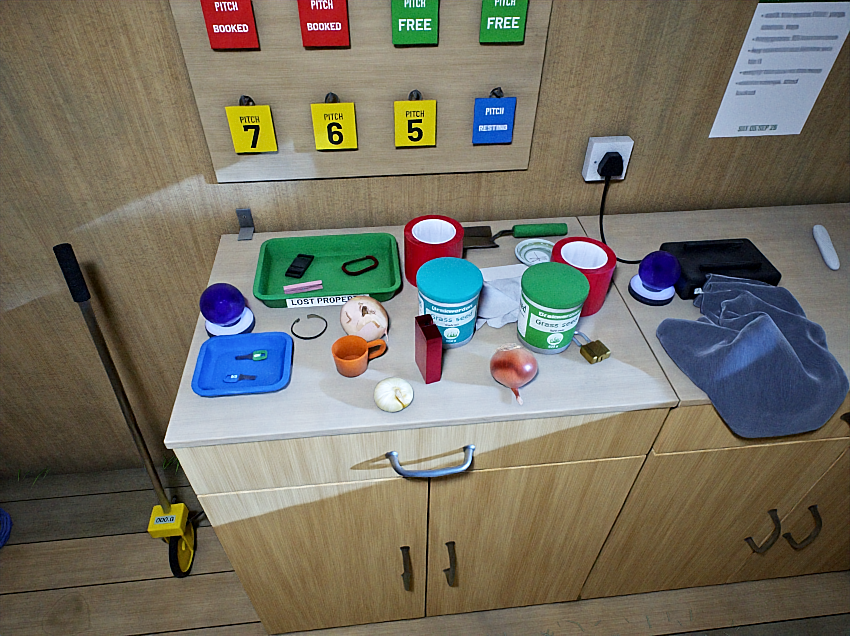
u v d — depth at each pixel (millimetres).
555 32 1031
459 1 966
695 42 1071
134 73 1001
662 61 1089
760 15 1047
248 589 1197
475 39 1011
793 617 1481
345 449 890
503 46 1025
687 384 916
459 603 1378
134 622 1456
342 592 1259
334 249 1160
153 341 1435
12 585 1520
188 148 1104
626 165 1200
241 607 1485
